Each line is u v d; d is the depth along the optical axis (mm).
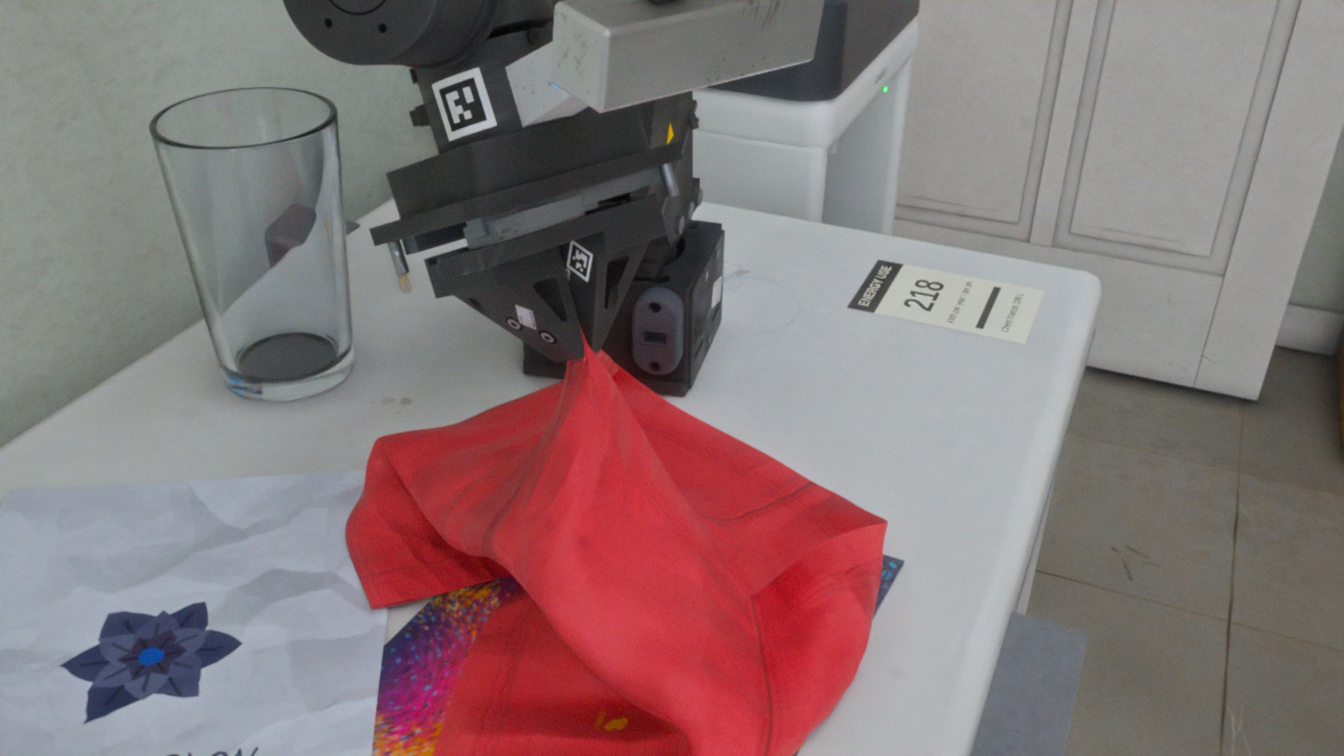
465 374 701
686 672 443
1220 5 1959
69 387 791
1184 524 1958
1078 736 1584
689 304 654
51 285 760
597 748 465
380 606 530
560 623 440
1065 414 689
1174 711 1622
